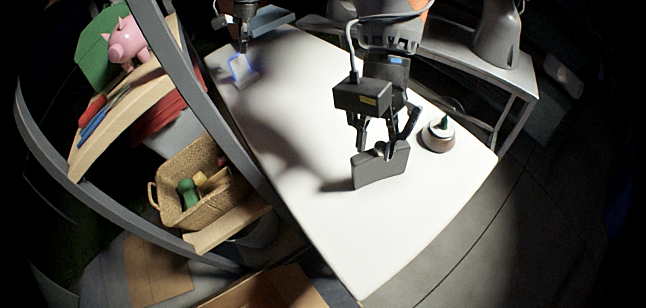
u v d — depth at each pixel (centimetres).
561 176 96.1
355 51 207.3
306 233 42.9
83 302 86.5
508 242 88.8
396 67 29.9
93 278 106.0
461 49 69.3
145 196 148.4
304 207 45.8
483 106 144.1
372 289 34.6
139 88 27.3
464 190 41.1
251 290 74.9
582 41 45.4
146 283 104.9
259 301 85.7
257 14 91.3
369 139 52.6
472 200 108.3
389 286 93.6
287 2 336.6
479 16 92.1
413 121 32.3
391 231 39.8
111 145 208.0
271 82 72.6
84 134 25.8
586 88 49.7
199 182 68.2
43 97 291.0
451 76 130.2
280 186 49.5
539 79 72.2
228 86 77.0
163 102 62.5
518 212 95.9
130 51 30.1
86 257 115.9
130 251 120.3
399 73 30.3
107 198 31.7
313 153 53.1
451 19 107.8
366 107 27.0
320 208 45.1
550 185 96.5
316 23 95.8
